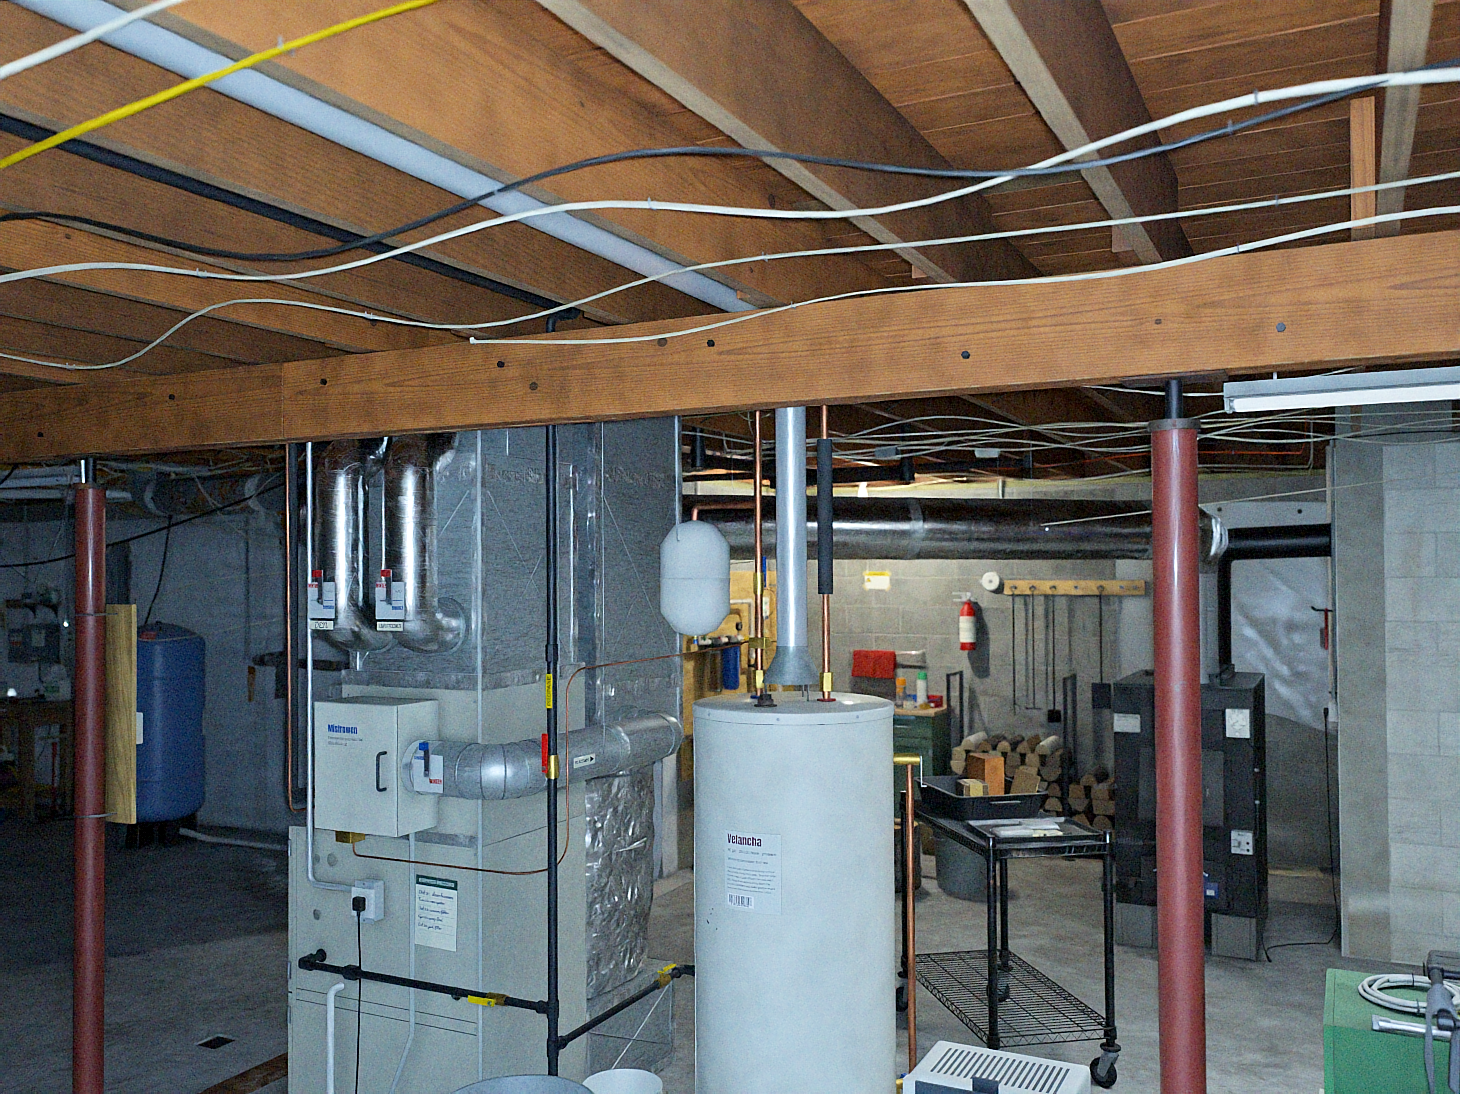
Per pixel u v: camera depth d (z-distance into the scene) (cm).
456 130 177.5
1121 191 200.1
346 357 342.6
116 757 399.2
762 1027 311.6
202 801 850.3
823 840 311.2
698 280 284.4
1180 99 223.0
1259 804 607.7
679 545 343.3
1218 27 194.1
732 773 316.5
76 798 393.6
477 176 212.1
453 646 352.8
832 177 197.5
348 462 350.2
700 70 157.3
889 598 879.9
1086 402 623.2
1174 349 244.6
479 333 313.6
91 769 393.7
